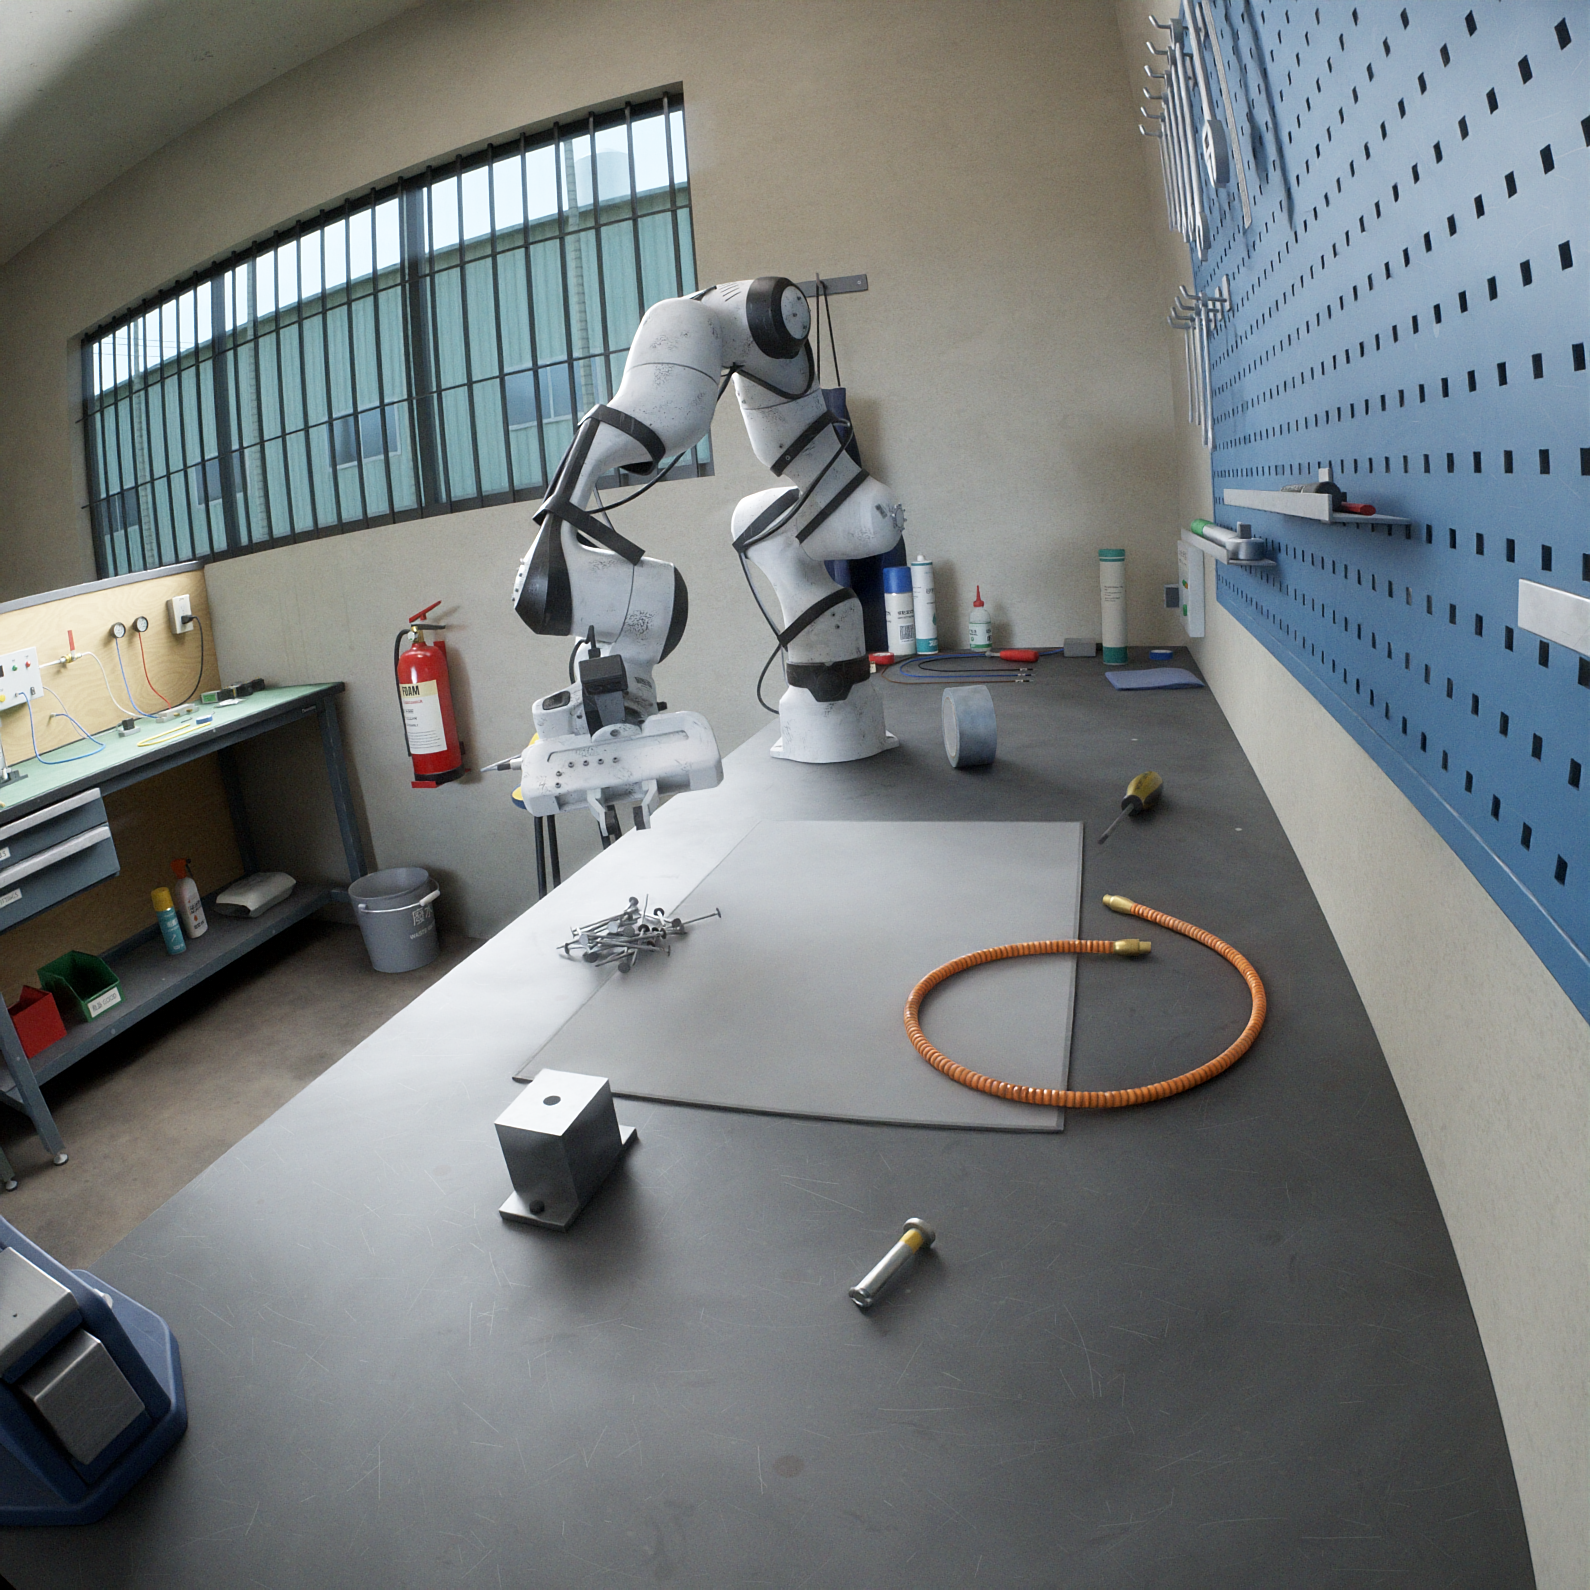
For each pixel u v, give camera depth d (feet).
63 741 7.793
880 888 3.082
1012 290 6.664
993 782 4.080
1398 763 1.674
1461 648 1.315
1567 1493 0.656
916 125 6.419
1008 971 2.471
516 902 9.533
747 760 4.760
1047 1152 1.756
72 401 9.710
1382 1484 0.879
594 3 6.646
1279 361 2.496
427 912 9.223
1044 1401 1.176
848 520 4.227
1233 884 2.841
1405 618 1.605
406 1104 2.054
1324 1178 1.527
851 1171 1.769
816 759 4.596
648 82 6.804
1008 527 7.229
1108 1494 0.993
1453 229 1.172
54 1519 0.795
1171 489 6.793
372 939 8.984
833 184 6.745
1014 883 3.018
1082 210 6.314
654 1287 1.488
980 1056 2.101
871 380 7.170
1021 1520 0.977
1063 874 3.046
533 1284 1.495
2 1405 0.770
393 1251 1.564
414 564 8.755
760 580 7.892
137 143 7.842
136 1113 6.504
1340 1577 0.761
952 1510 1.010
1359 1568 0.764
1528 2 0.602
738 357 3.670
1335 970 2.248
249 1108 6.696
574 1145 1.683
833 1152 1.832
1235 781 3.798
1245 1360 1.171
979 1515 0.995
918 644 7.271
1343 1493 0.888
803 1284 1.480
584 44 6.804
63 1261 4.648
